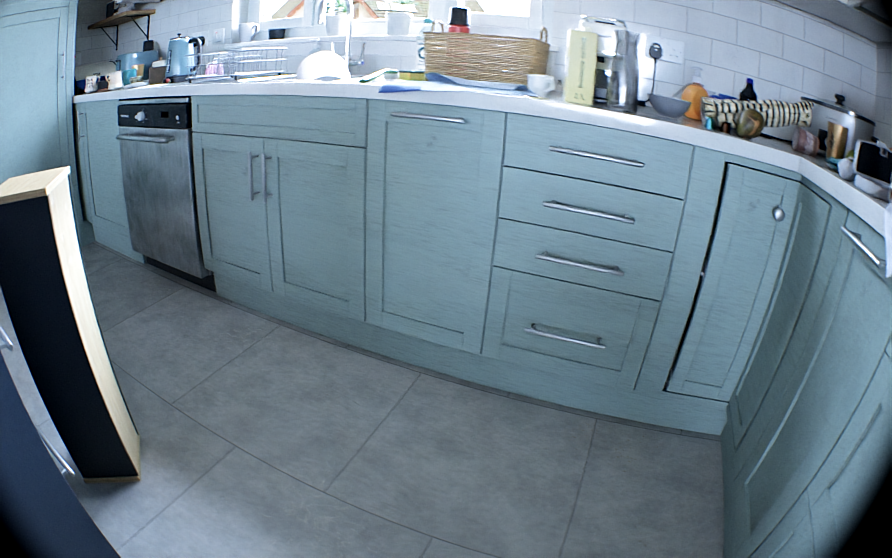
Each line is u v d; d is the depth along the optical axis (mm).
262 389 1424
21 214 657
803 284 803
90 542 474
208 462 1094
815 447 539
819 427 561
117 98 1785
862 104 1107
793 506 526
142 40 2452
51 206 705
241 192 1636
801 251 859
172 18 2288
